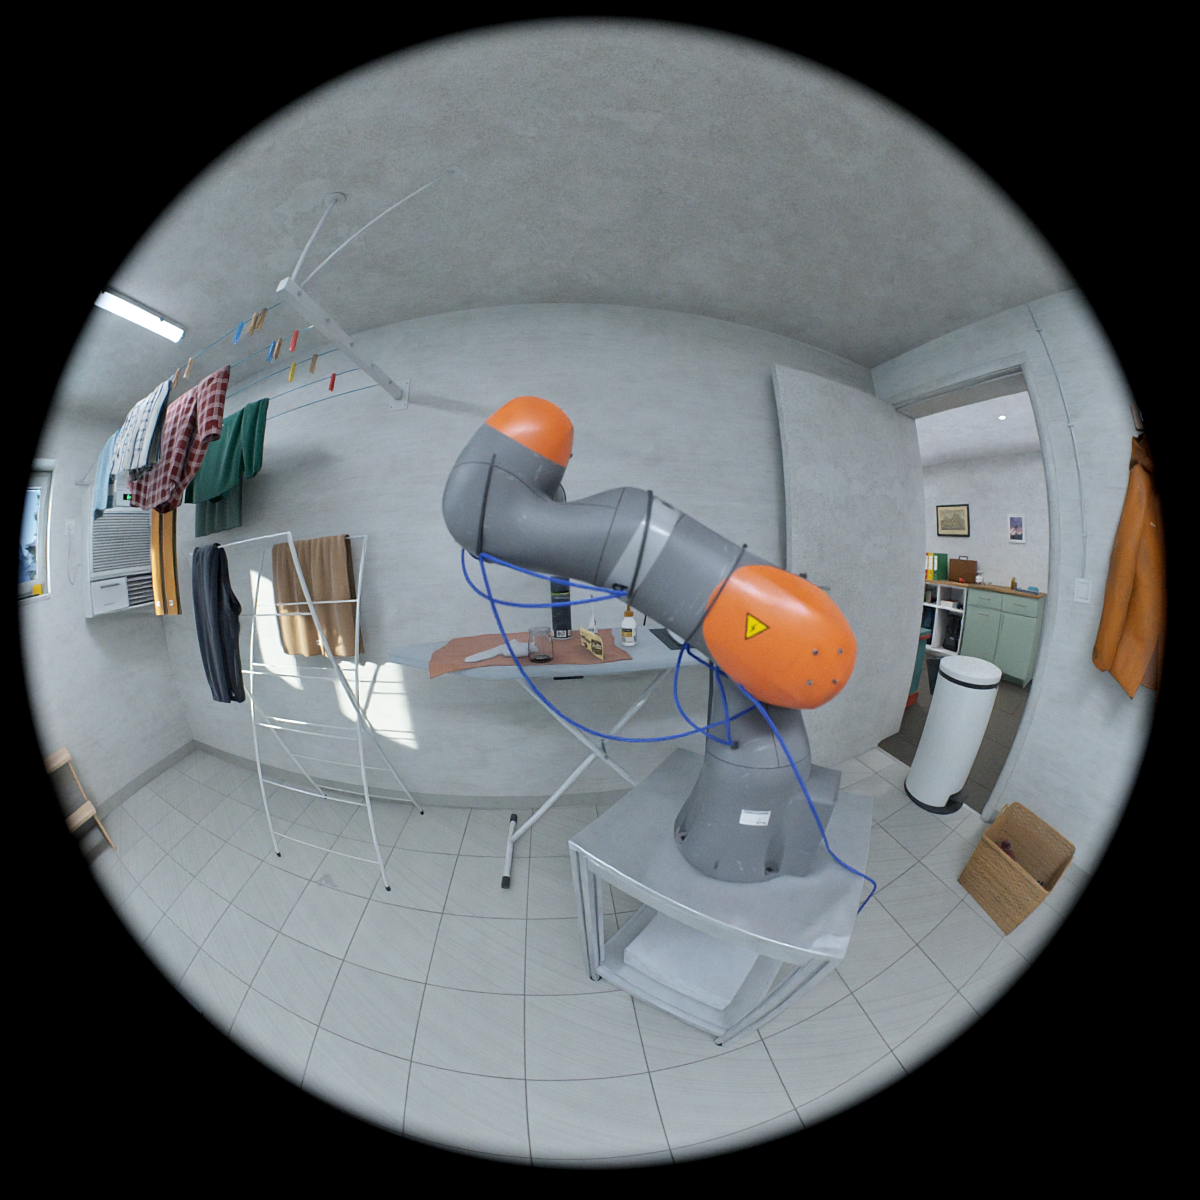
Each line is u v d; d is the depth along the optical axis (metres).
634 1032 0.366
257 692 1.183
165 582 0.660
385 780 1.312
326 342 1.008
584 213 0.628
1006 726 1.058
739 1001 0.359
